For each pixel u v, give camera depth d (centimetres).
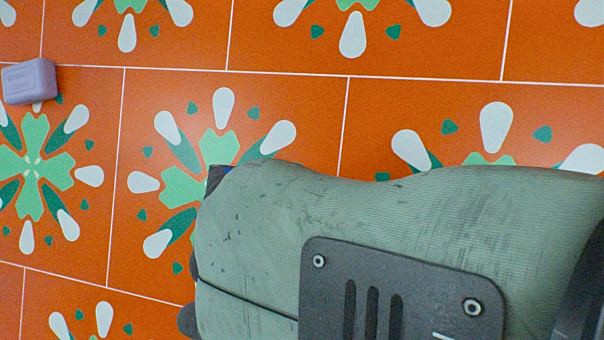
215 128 30.2
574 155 23.0
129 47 32.5
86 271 34.3
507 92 24.0
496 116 24.2
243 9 29.3
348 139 27.0
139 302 32.6
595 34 22.6
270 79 28.7
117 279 33.3
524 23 23.7
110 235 33.4
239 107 29.5
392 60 26.1
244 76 29.4
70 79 34.5
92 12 33.6
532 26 23.5
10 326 37.2
